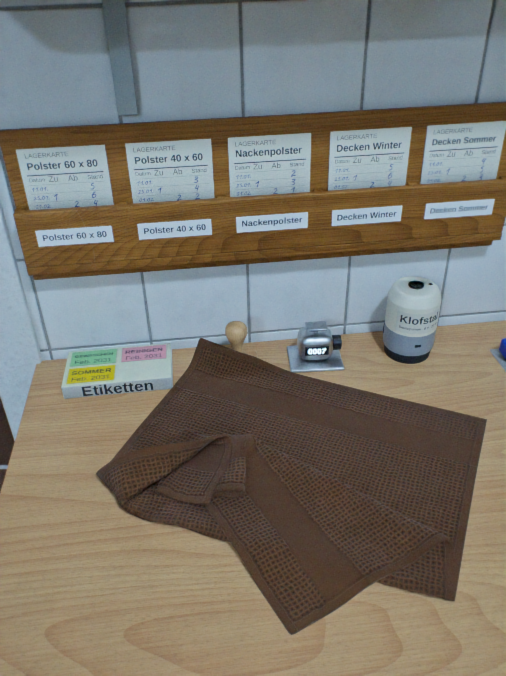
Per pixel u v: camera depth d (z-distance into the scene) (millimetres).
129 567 636
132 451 709
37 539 667
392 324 887
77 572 633
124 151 770
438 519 674
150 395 863
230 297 924
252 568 623
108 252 820
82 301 898
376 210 833
